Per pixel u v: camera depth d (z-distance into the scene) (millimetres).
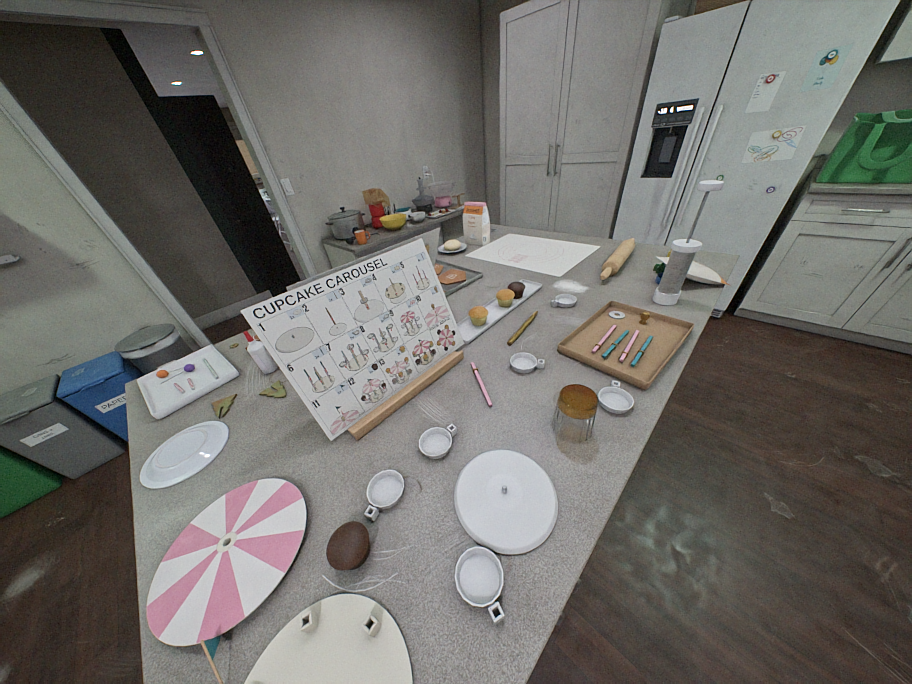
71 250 1635
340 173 2488
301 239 2446
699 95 1698
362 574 413
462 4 2699
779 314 2035
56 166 1496
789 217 1898
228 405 722
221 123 2682
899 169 1503
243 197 2991
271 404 716
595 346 731
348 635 359
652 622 982
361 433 600
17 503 1593
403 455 560
